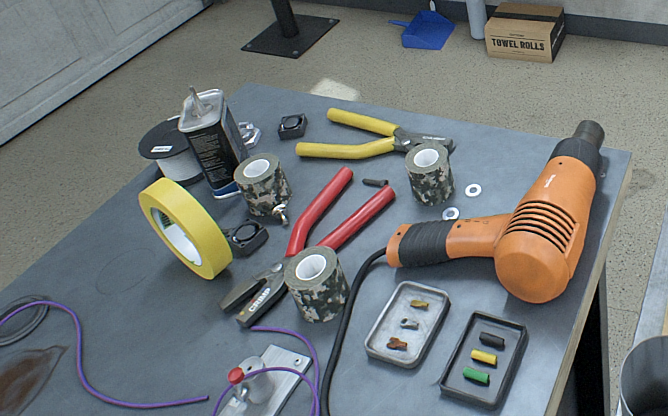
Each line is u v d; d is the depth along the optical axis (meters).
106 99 2.684
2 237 2.069
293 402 0.563
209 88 2.684
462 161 0.801
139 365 0.606
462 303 0.631
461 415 0.540
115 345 0.626
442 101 2.466
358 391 0.566
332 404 0.558
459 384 0.560
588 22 2.716
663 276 0.636
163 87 2.722
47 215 2.135
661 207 1.930
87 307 0.666
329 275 0.608
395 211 0.740
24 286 0.697
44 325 0.652
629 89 2.425
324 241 0.688
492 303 0.628
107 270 0.705
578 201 0.641
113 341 0.630
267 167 0.743
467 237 0.642
